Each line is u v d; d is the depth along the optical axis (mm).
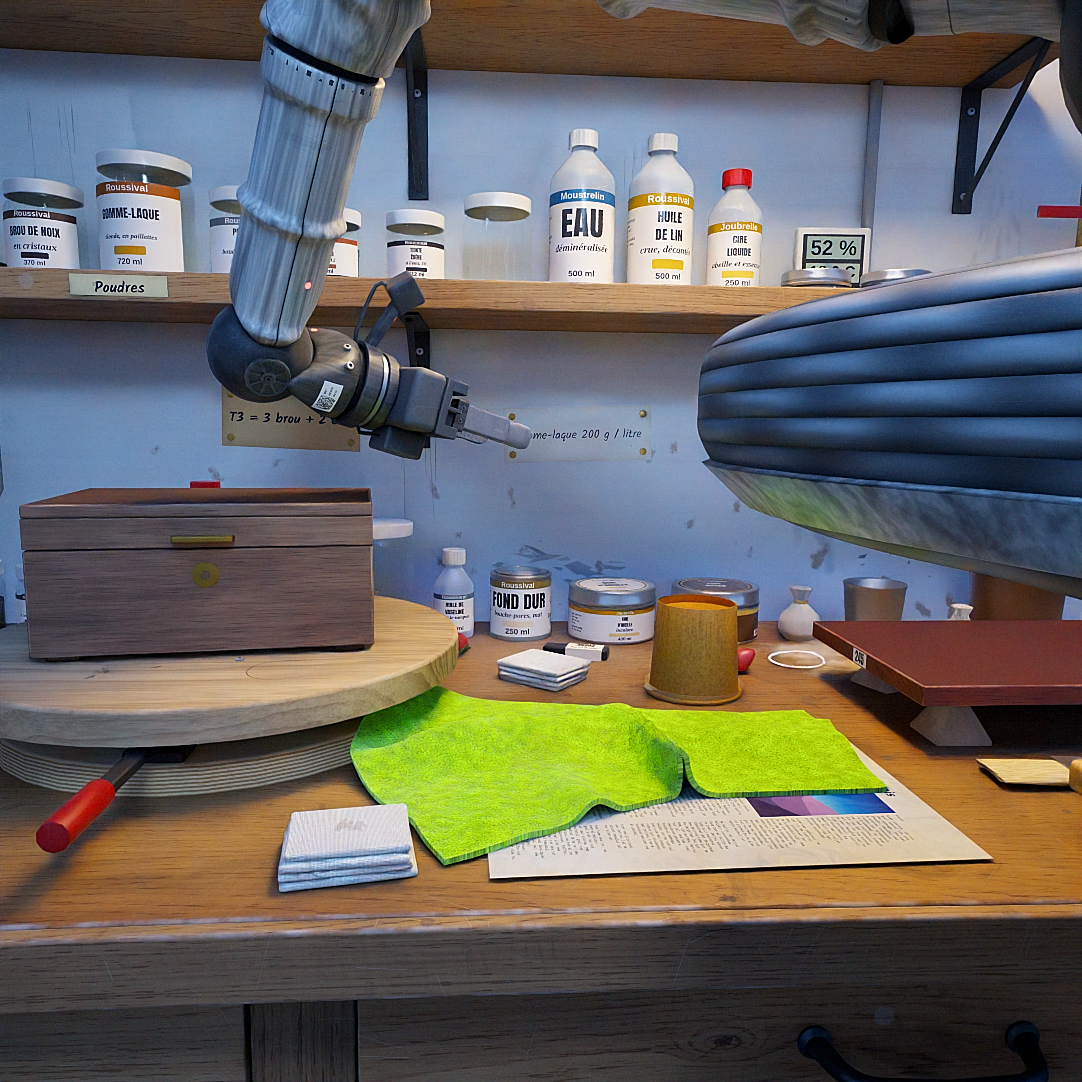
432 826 534
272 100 529
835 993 518
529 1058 511
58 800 580
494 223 1063
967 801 595
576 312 900
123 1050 494
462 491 1106
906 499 188
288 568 671
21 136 1017
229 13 901
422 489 1103
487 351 1084
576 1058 513
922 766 655
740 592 997
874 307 193
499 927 443
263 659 668
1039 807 588
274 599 672
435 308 884
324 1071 508
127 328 1053
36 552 634
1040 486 161
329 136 536
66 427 1065
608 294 892
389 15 493
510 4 871
